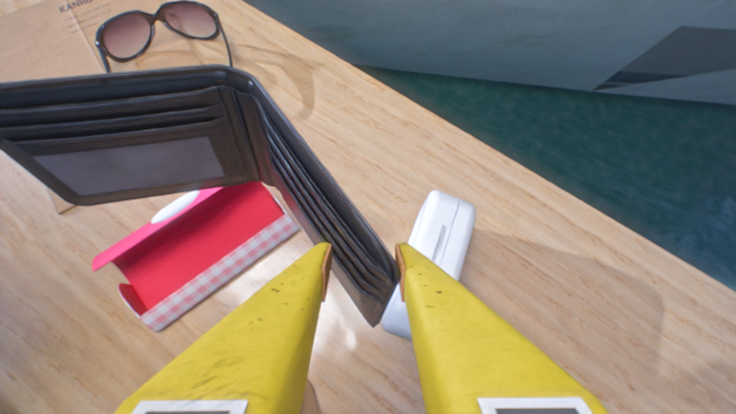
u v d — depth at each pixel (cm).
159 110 17.7
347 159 44.5
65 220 40.1
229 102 18.4
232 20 50.7
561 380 7.0
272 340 8.3
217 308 38.0
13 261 38.4
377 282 14.9
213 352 7.8
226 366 7.3
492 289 40.2
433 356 8.2
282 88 47.4
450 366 7.5
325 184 15.0
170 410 6.2
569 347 38.6
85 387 34.9
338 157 44.5
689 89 136.0
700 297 41.2
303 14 106.8
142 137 18.5
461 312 9.7
